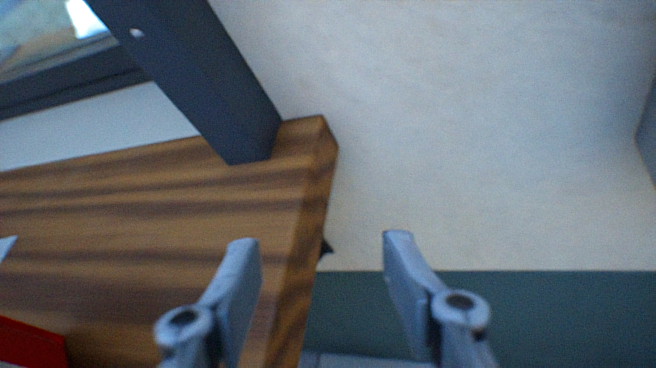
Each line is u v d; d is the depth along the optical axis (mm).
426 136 395
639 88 312
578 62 302
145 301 327
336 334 1051
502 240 531
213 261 324
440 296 124
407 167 440
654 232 459
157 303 320
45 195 510
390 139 407
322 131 384
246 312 148
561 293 617
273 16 315
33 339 303
